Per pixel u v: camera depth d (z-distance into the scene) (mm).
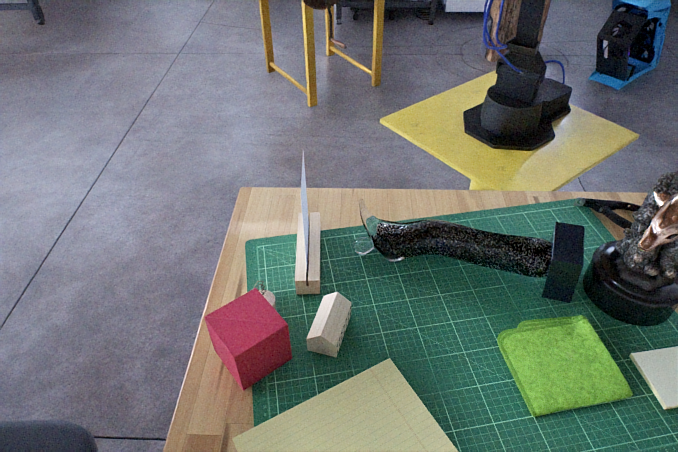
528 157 1085
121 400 1427
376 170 2238
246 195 909
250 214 870
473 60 3076
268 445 561
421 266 771
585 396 598
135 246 1894
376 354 656
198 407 606
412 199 896
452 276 755
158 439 1346
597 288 697
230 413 600
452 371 636
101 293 1723
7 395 1441
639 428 578
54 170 2265
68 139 2457
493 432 577
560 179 1026
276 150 2364
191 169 2258
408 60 3084
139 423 1376
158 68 3040
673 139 2403
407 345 666
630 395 600
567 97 1204
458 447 564
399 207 880
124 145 2411
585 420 586
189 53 3200
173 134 2479
